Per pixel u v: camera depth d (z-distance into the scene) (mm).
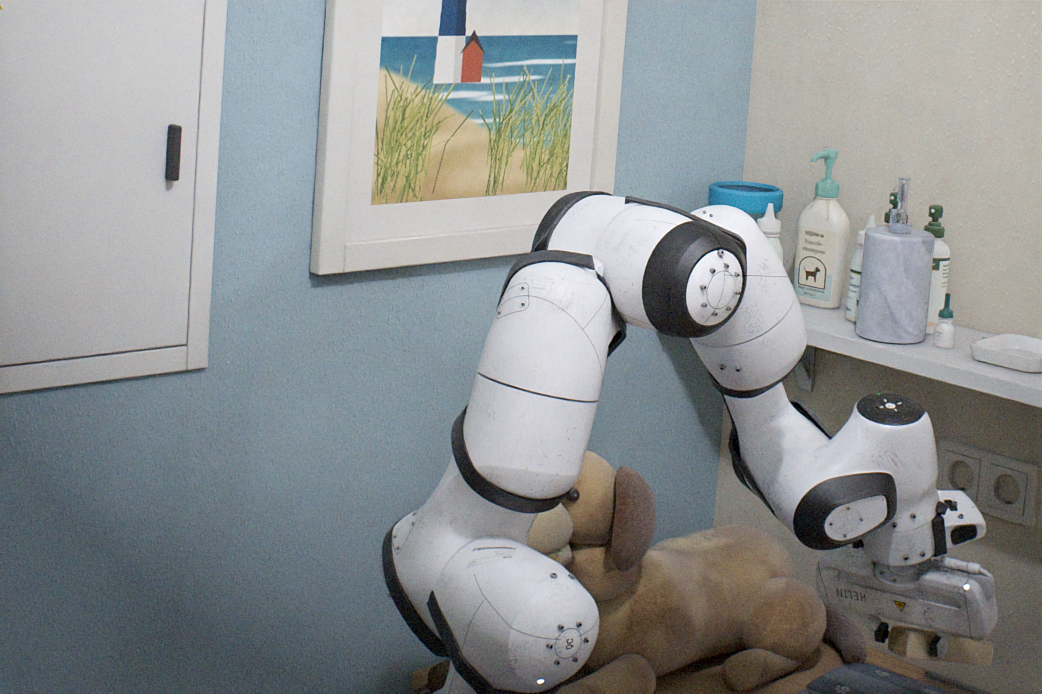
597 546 2405
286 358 2323
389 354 2430
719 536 2604
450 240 2450
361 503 2422
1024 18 2515
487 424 1763
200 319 2227
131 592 2203
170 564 2236
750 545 2597
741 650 2629
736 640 2552
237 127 2246
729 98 2806
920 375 2387
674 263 1774
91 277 2123
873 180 2681
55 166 2081
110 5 2109
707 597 2505
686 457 2821
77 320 2116
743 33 2813
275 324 2308
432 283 2466
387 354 2428
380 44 2359
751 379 1944
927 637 2186
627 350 2716
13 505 2090
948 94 2596
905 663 2616
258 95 2261
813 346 2744
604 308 1790
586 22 2585
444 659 2541
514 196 2529
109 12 2109
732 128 2817
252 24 2246
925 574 2132
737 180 2835
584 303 1773
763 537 2624
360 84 2345
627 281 1802
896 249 2437
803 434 2110
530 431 1751
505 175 2515
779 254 2586
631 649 2429
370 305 2402
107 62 2113
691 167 2767
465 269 2501
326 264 2323
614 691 2369
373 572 2445
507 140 2512
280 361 2318
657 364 2760
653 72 2697
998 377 2311
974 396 2563
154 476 2211
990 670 2537
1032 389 2275
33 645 2121
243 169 2257
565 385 1759
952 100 2592
